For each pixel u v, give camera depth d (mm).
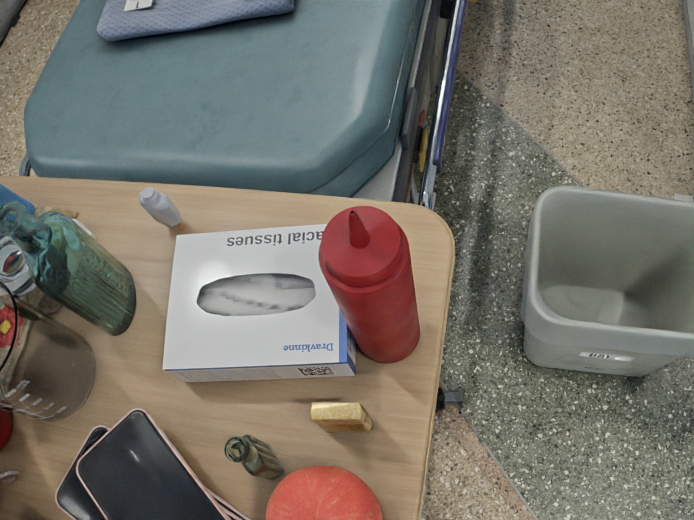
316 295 478
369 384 500
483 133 1617
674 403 1370
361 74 872
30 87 1703
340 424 451
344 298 368
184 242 494
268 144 828
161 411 489
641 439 1342
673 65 1716
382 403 495
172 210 509
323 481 407
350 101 854
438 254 540
